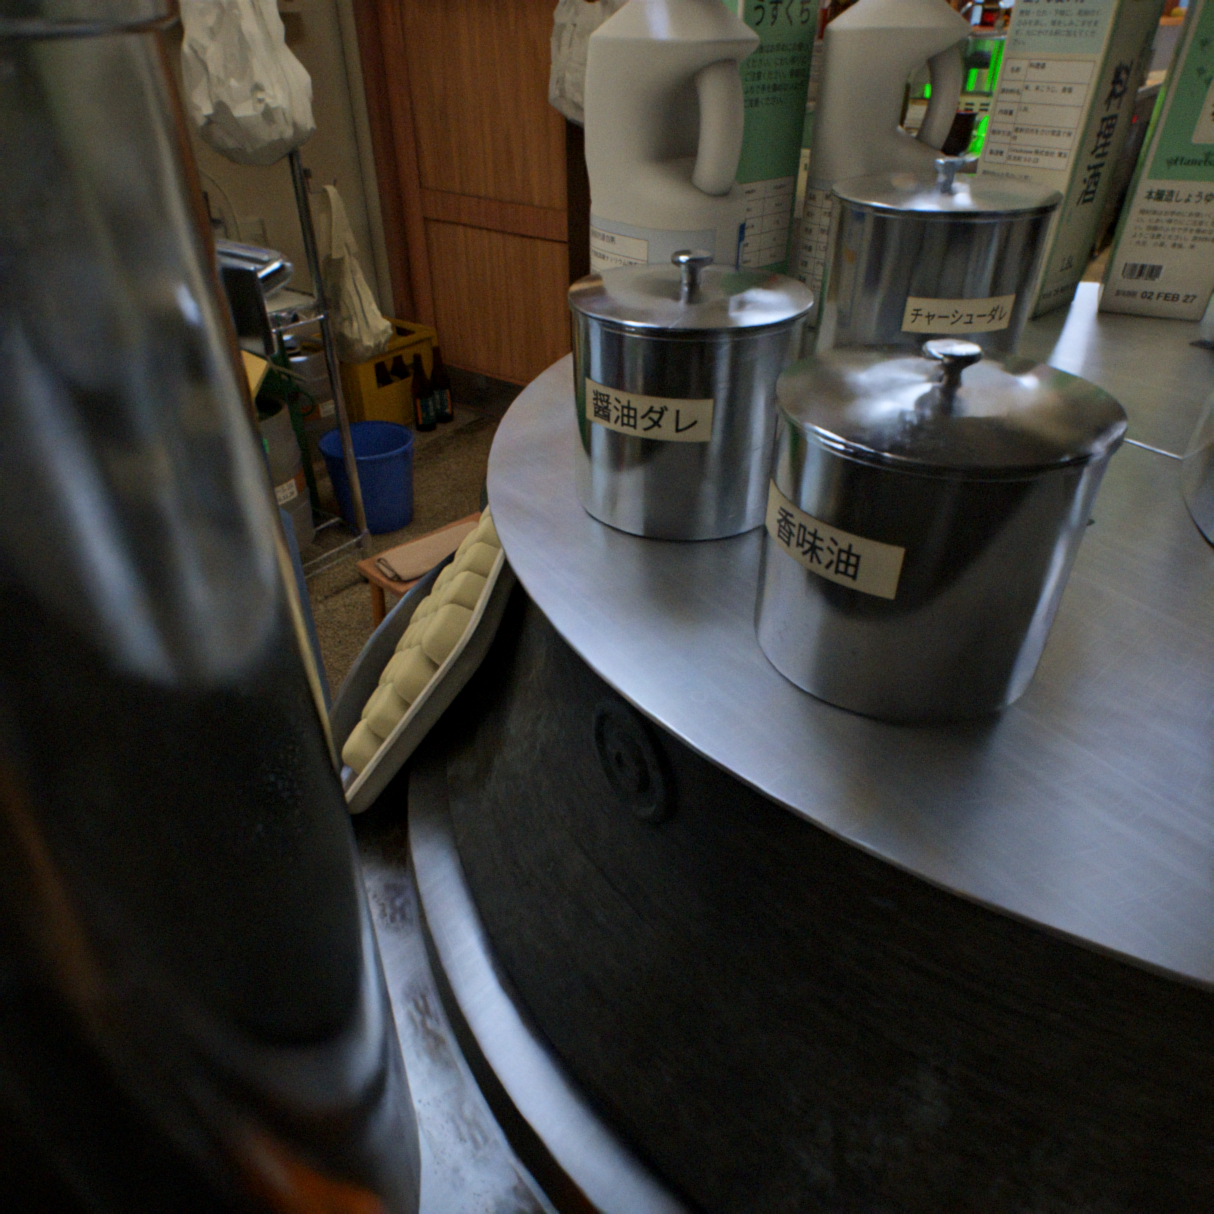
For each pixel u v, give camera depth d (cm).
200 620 20.1
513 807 57.2
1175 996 32.1
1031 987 34.8
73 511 16.3
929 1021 38.1
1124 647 41.6
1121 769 35.1
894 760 35.4
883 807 33.4
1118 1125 35.7
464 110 264.2
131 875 19.5
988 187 60.6
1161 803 33.6
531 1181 49.3
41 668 16.4
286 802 25.1
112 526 17.2
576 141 245.9
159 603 18.7
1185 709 38.0
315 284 185.3
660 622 43.2
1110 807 33.4
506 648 68.1
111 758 18.3
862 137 71.9
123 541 17.5
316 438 281.2
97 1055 20.2
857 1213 39.8
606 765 49.1
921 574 33.1
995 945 34.7
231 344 22.0
